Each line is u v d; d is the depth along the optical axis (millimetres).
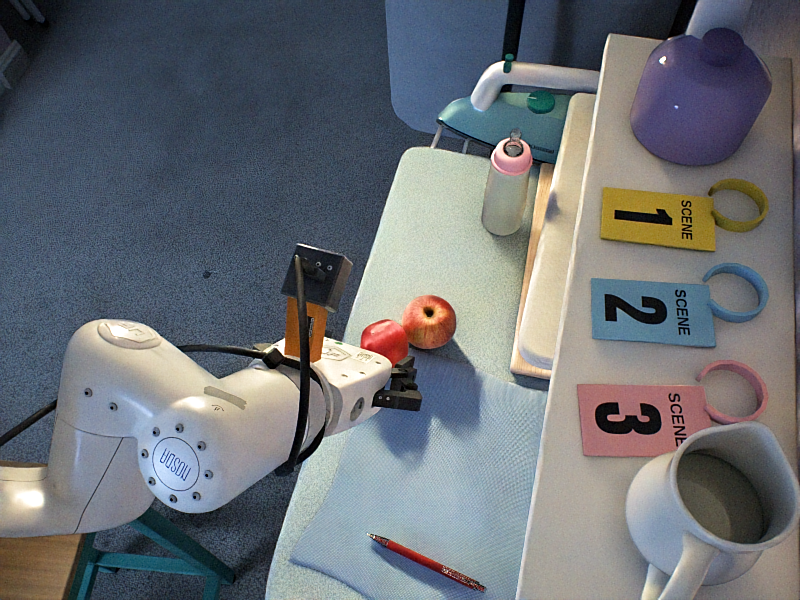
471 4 1249
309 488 851
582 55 1281
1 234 2136
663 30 1212
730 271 534
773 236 552
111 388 453
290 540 823
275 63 2454
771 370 498
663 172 585
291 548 819
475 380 911
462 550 811
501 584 792
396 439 877
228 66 2453
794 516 353
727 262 541
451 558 807
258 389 492
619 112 618
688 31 566
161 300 2008
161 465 447
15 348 1948
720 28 539
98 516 479
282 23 2551
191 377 469
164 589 1635
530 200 1048
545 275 855
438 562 806
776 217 560
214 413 444
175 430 439
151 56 2488
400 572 801
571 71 999
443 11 1270
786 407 485
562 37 1246
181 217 2147
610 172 587
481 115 1087
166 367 467
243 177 2214
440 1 1255
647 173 585
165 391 452
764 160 588
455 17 1273
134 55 2493
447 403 897
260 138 2290
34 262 2083
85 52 2507
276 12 2580
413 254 1008
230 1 2616
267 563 1655
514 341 925
